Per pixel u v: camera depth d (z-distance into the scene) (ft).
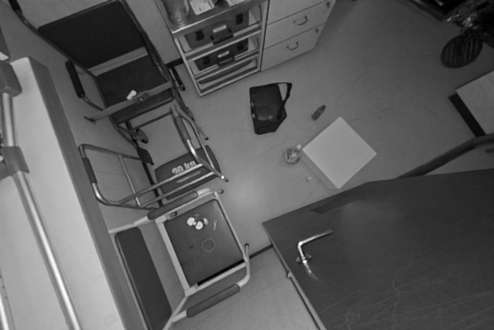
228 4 3.430
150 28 4.681
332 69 6.152
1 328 1.310
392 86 6.082
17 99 1.726
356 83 6.085
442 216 1.925
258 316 2.609
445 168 5.689
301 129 5.830
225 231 3.810
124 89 4.212
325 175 5.086
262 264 4.275
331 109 5.940
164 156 5.657
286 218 4.667
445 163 5.708
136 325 1.463
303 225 3.483
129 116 4.141
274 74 6.103
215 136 5.767
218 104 5.927
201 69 4.986
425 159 5.725
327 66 6.166
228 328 2.667
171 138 5.744
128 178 3.883
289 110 5.920
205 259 3.721
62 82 3.694
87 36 3.465
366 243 1.948
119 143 4.703
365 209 3.075
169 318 3.026
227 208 5.444
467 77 6.158
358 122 5.884
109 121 4.735
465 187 2.454
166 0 2.956
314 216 3.845
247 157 5.678
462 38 5.857
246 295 3.301
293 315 2.317
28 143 1.664
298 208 5.465
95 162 3.533
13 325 1.356
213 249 3.750
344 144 5.204
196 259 3.686
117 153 3.860
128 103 4.066
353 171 5.085
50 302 1.474
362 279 1.424
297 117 5.888
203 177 3.902
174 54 5.693
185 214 3.859
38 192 1.601
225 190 5.522
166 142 5.723
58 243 1.541
